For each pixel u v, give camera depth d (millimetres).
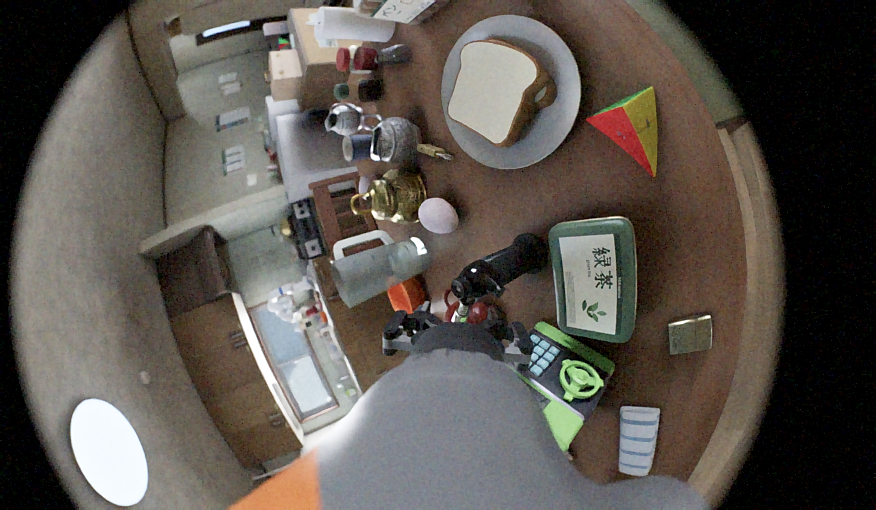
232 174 2188
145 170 1315
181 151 1856
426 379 81
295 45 751
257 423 1828
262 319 2340
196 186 1987
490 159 260
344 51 324
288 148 1120
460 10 171
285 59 744
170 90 1253
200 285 1730
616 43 63
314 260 2044
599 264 157
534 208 255
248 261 2253
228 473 1345
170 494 557
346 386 2574
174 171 1833
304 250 2075
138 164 1155
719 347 65
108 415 401
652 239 134
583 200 193
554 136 176
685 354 110
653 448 131
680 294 114
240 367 1835
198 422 1372
